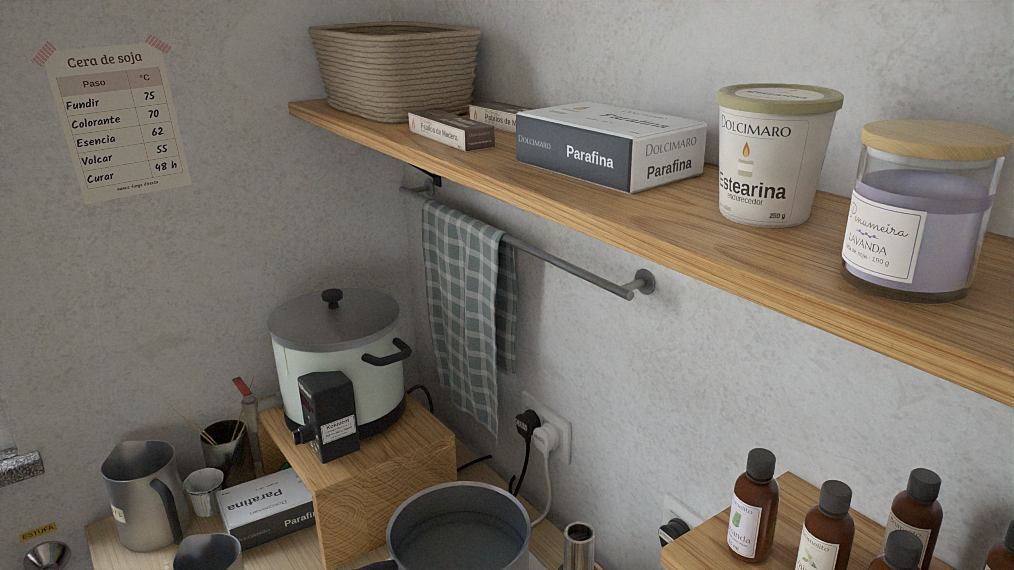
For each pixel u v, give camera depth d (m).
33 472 1.103
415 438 1.136
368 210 1.325
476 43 0.990
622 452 1.002
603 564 1.110
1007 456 0.583
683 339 0.851
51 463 1.145
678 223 0.580
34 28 0.958
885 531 0.627
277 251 1.249
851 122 0.621
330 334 1.051
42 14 0.958
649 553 1.008
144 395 1.196
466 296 1.120
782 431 0.764
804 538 0.600
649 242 0.555
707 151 0.755
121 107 1.044
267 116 1.168
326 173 1.256
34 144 0.998
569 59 0.894
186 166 1.118
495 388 1.147
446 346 1.266
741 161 0.554
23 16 0.947
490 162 0.770
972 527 0.621
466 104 1.014
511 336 1.110
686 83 0.756
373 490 1.087
